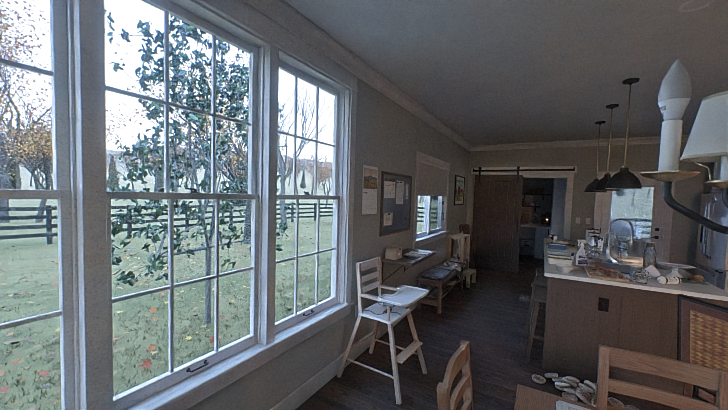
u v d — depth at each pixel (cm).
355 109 276.1
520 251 905.1
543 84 312.0
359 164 290.5
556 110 401.3
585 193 600.3
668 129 44.5
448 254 565.0
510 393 253.7
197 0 149.9
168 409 147.5
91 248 119.4
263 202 197.0
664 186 45.2
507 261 668.3
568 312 281.6
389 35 225.2
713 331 142.1
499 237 674.9
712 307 142.0
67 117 119.4
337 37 230.4
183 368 160.6
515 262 659.4
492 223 680.1
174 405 149.9
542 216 839.7
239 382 184.6
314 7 193.9
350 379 266.3
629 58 250.0
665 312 248.5
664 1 178.1
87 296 119.1
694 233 526.0
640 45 228.8
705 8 183.3
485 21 203.7
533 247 887.9
